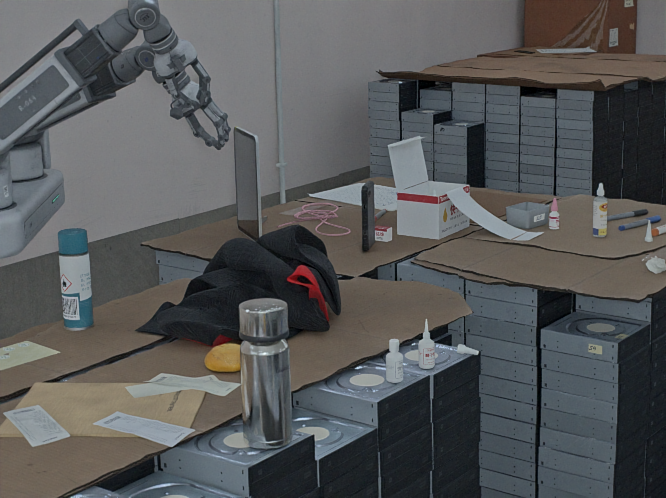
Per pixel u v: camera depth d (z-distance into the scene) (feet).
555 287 8.473
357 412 6.740
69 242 7.682
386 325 7.763
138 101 17.322
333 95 20.669
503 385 8.960
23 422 6.340
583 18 23.978
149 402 6.575
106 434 6.175
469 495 7.519
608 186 18.771
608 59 21.544
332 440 6.530
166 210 18.004
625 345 8.424
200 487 6.029
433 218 9.861
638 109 19.254
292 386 6.796
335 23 20.476
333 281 7.777
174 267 9.890
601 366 8.461
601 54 22.937
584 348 8.502
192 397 6.638
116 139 17.095
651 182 19.978
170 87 9.287
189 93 9.593
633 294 8.283
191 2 17.877
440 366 7.190
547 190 18.757
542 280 8.636
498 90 18.913
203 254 9.613
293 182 20.145
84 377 6.996
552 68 20.519
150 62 9.488
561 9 24.203
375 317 7.919
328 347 7.387
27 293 16.213
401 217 10.014
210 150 18.558
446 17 22.969
